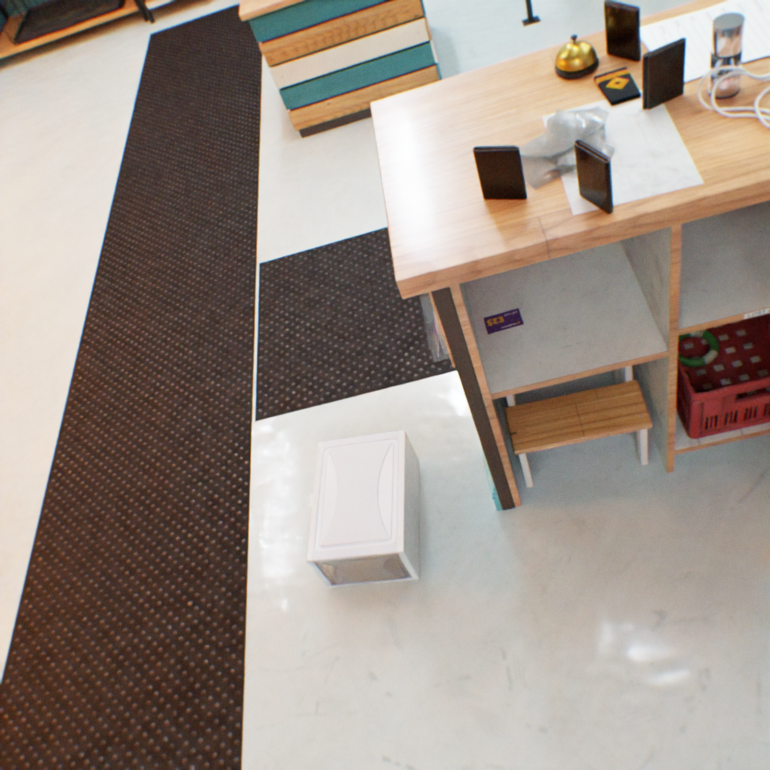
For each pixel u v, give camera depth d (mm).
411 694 1795
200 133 3682
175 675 1990
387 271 2710
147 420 2591
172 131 3771
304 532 2149
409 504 1982
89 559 2300
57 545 2368
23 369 2954
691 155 1265
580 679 1711
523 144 1408
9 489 2578
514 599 1864
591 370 1600
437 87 1606
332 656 1905
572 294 1741
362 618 1944
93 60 4582
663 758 1574
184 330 2823
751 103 1302
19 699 2076
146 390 2683
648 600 1774
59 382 2846
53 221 3568
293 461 2313
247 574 2115
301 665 1914
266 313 2754
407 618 1911
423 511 2084
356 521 1925
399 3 2977
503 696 1735
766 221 1633
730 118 1294
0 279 3391
